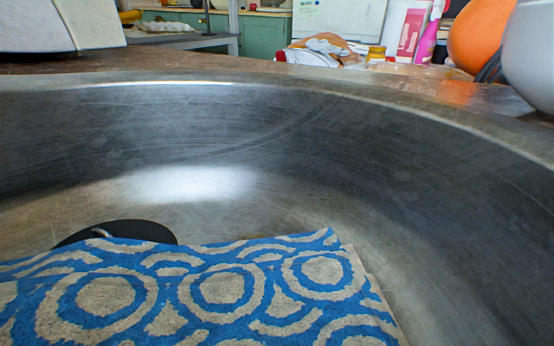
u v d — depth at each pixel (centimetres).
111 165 31.3
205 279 24.1
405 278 24.5
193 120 31.2
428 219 24.0
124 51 42.3
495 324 18.4
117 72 29.1
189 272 25.1
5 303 19.3
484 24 42.4
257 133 31.7
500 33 41.0
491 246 18.9
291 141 31.1
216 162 34.2
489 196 18.9
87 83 26.9
